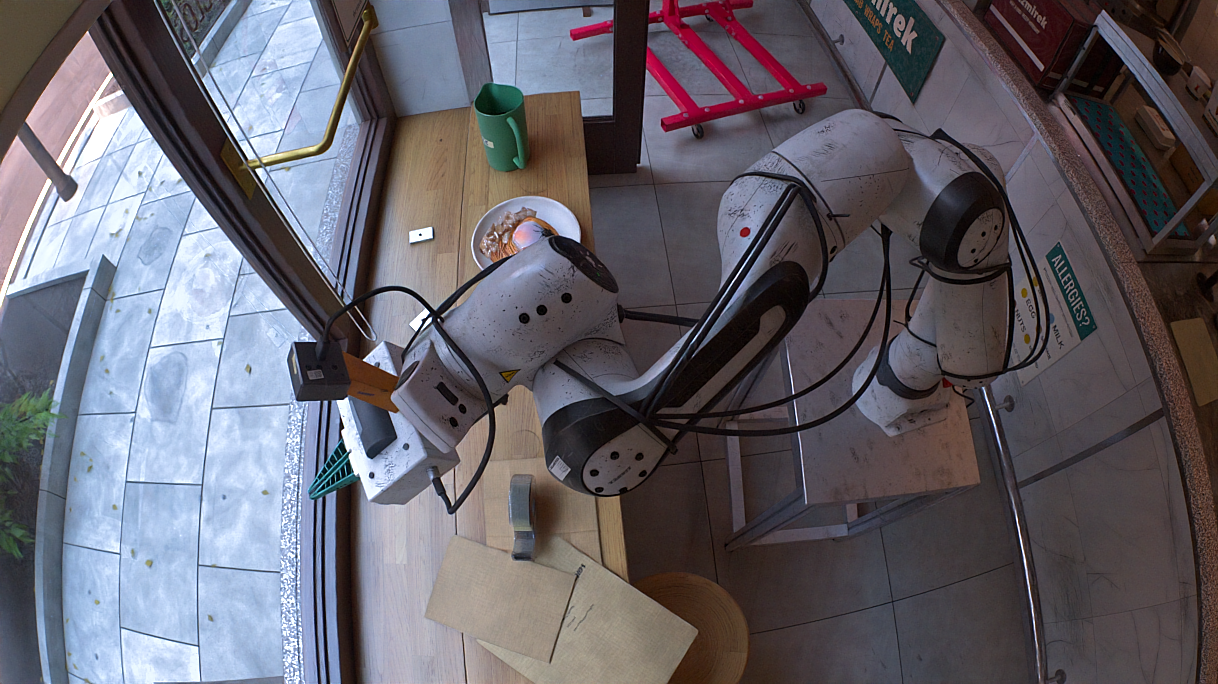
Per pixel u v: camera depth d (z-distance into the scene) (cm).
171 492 166.3
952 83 173.0
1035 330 149.3
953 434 101.3
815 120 248.8
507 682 77.3
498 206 112.0
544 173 120.9
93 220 227.5
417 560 85.5
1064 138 127.4
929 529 166.6
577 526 88.4
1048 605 136.3
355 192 112.3
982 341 66.8
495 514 89.0
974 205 44.0
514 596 82.4
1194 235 115.5
